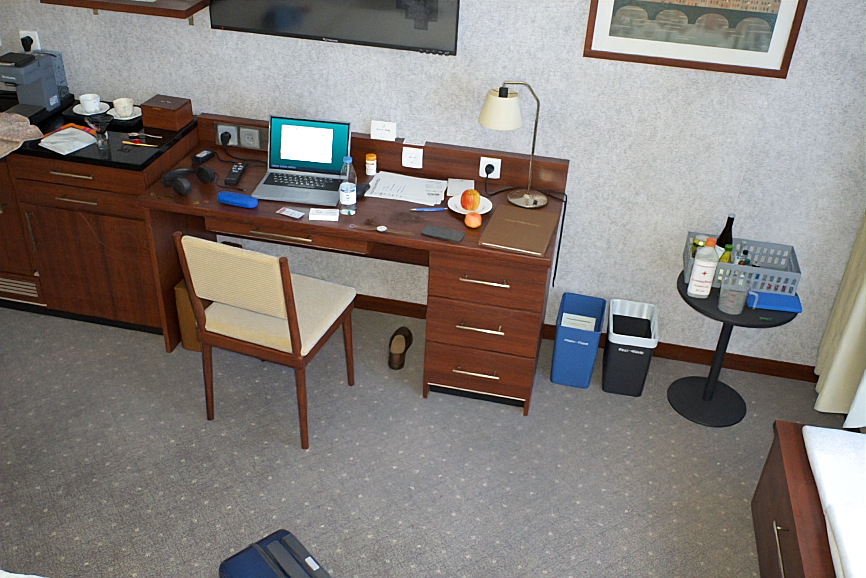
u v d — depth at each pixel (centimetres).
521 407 343.1
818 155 314.9
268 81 346.9
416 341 377.8
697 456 323.7
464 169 342.7
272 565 205.9
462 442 324.3
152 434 320.2
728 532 292.4
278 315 283.4
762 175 323.4
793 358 362.4
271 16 319.7
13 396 334.7
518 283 304.6
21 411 327.6
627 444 327.5
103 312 364.0
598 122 326.3
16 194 340.6
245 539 280.4
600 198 342.7
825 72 299.1
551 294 371.5
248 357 362.5
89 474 301.6
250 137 355.5
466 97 332.4
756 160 320.9
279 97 349.6
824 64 297.8
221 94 354.6
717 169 325.9
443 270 308.5
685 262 330.8
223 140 354.4
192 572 268.4
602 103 322.0
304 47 335.9
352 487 302.1
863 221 250.3
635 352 339.0
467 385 334.4
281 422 329.1
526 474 311.5
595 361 371.4
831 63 297.1
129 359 357.7
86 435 318.1
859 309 233.7
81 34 353.9
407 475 308.3
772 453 275.3
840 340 241.0
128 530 281.3
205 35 342.2
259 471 306.6
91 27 351.2
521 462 316.6
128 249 342.7
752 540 289.9
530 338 316.1
